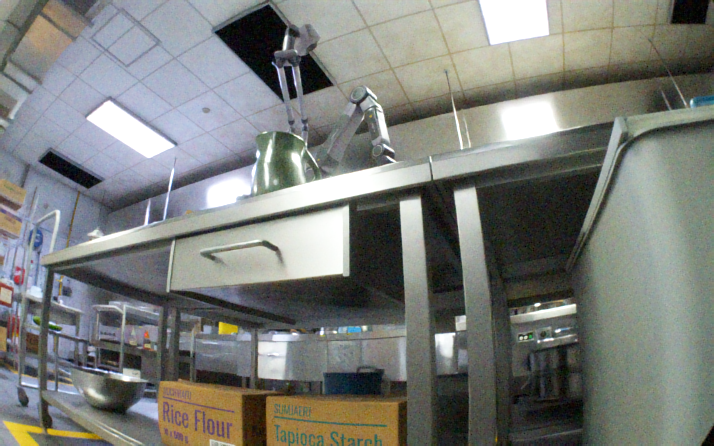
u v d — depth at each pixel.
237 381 4.211
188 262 0.798
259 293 0.833
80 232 5.853
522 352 2.510
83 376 1.013
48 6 1.988
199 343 3.757
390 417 0.623
